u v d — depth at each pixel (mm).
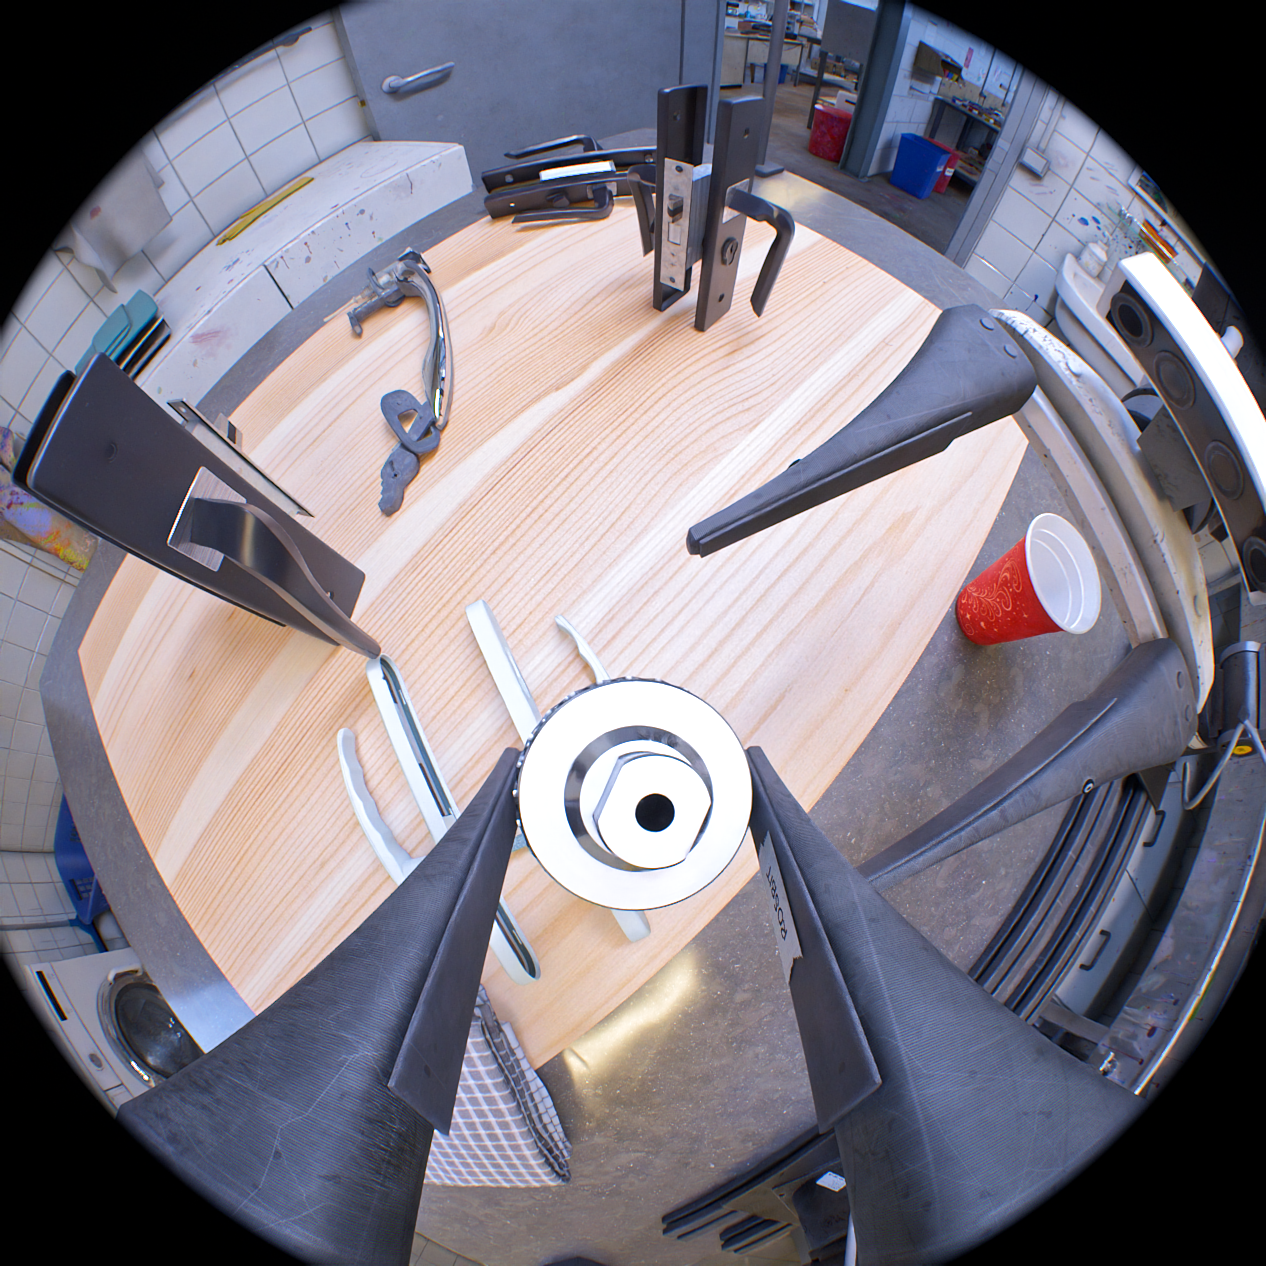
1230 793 400
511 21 396
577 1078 263
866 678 323
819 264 423
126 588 355
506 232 443
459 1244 190
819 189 479
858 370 384
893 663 324
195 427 171
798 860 68
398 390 358
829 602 335
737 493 354
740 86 2395
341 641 266
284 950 280
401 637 335
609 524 350
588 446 365
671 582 340
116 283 376
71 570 701
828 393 376
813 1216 149
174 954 270
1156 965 364
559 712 88
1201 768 710
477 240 441
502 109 689
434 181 551
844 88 2808
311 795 310
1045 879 270
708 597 337
